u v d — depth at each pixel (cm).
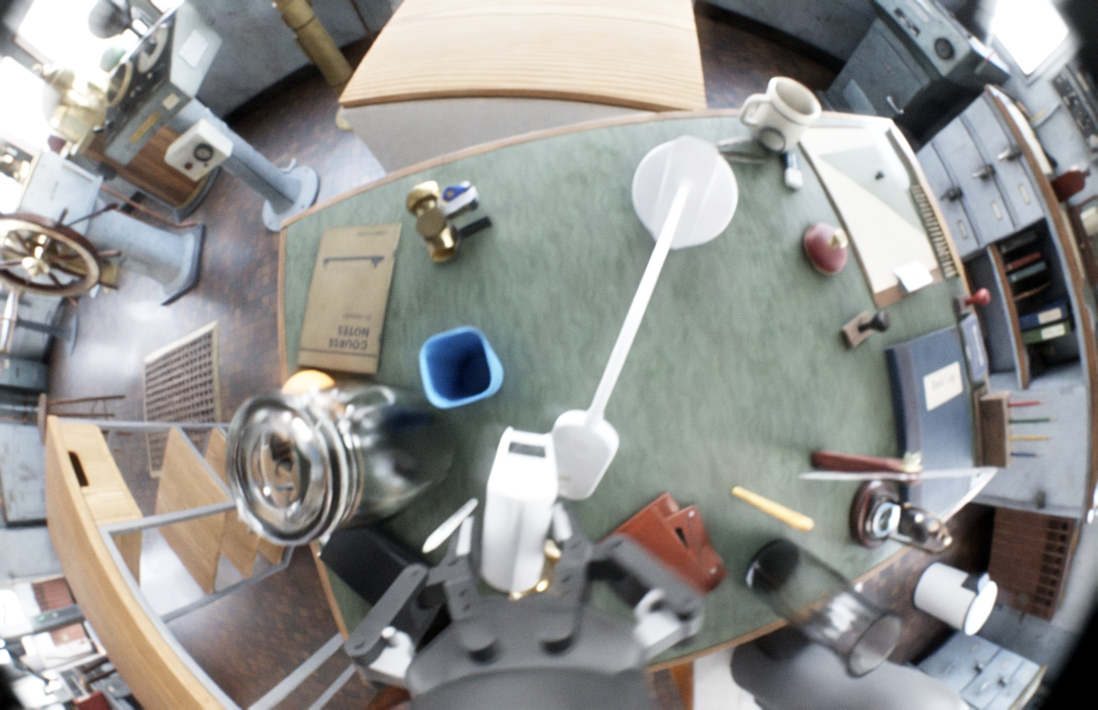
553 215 43.3
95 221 84.7
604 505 37.6
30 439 136.4
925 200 37.2
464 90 58.2
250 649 117.9
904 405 32.5
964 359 33.3
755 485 35.9
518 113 61.1
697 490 36.7
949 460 29.7
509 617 11.2
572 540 15.4
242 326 144.2
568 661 8.8
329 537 35.7
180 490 84.7
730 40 145.1
